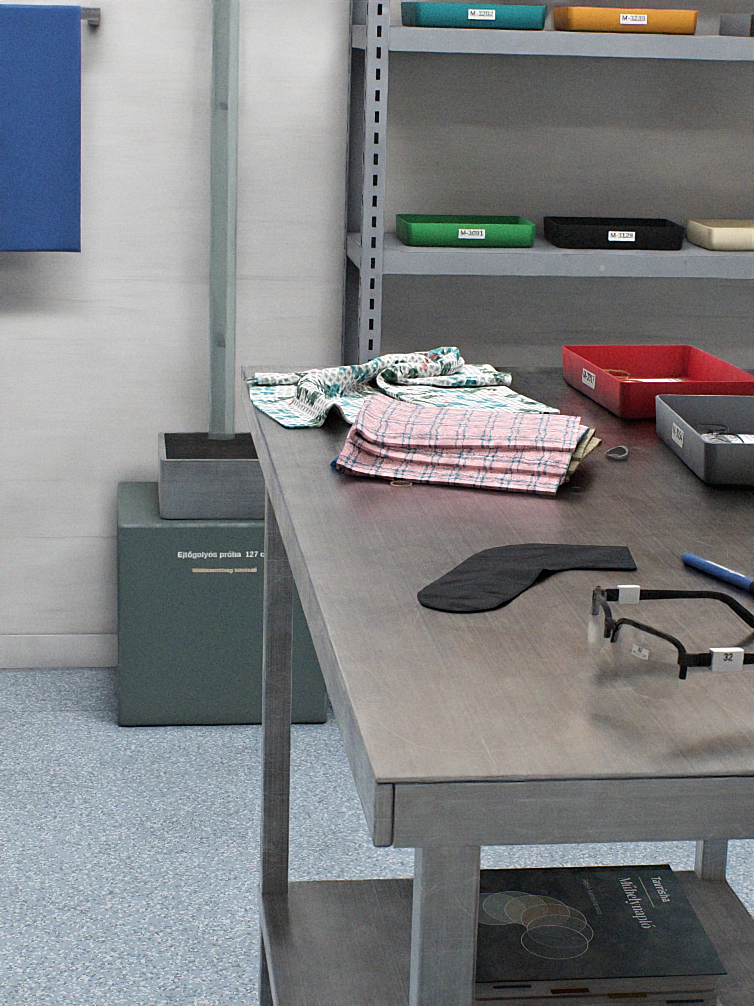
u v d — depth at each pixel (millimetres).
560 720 1287
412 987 1254
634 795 1204
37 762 3625
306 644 3818
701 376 2452
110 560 4110
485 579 1594
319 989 2395
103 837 3308
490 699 1322
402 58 3939
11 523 4066
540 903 2497
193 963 2881
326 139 3959
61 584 4110
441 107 3972
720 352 4165
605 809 1204
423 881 1214
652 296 4118
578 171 4037
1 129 3787
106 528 4093
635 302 4117
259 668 3818
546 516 1809
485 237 3790
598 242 3822
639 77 4006
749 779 1211
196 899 3089
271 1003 2694
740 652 1312
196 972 2855
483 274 3732
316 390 2224
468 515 1805
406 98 3959
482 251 3739
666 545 1722
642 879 2567
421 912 1219
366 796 1223
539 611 1520
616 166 4044
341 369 2319
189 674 3804
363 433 1947
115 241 3956
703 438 1944
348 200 3982
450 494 1881
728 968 2478
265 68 3911
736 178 4081
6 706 3908
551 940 2412
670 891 2539
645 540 1736
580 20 3718
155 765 3628
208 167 3944
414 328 4073
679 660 1308
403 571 1618
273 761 2611
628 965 2363
